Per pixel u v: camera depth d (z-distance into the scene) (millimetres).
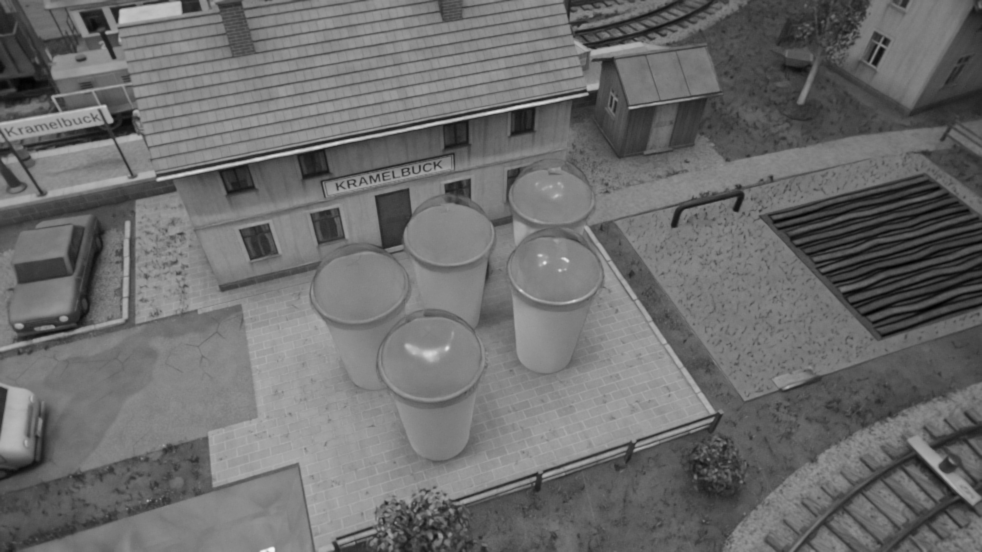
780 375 703
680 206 837
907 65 1002
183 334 741
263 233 746
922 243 834
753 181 922
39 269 741
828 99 1058
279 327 749
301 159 697
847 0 908
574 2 1271
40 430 642
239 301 775
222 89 649
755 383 697
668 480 623
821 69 1125
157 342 733
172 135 636
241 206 707
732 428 660
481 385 695
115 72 926
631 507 605
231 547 624
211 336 739
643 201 891
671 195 900
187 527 615
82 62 922
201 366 710
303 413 673
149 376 702
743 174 930
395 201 776
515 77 712
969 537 584
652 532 590
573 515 601
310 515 601
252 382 697
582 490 616
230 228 723
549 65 722
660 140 956
